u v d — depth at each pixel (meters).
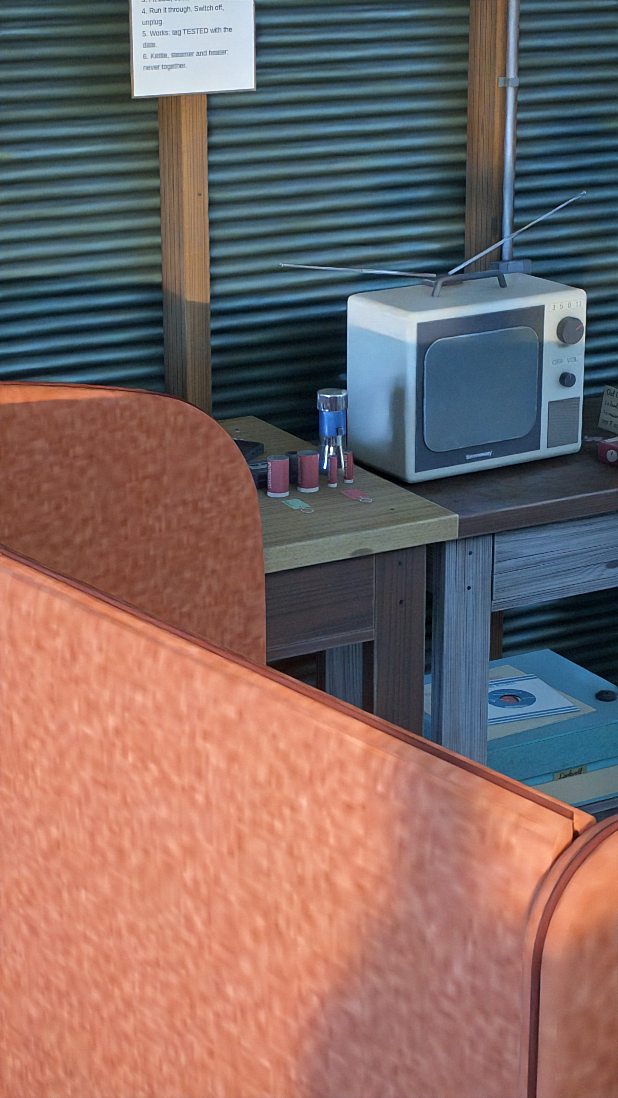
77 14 3.490
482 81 3.839
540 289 3.585
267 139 3.718
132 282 3.666
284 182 3.762
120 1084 1.943
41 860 1.974
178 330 3.664
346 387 3.939
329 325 3.883
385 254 3.895
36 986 2.031
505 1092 1.514
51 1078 2.045
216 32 3.511
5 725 1.975
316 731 1.618
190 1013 1.824
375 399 3.533
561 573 3.553
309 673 4.069
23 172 3.518
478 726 3.558
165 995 1.850
